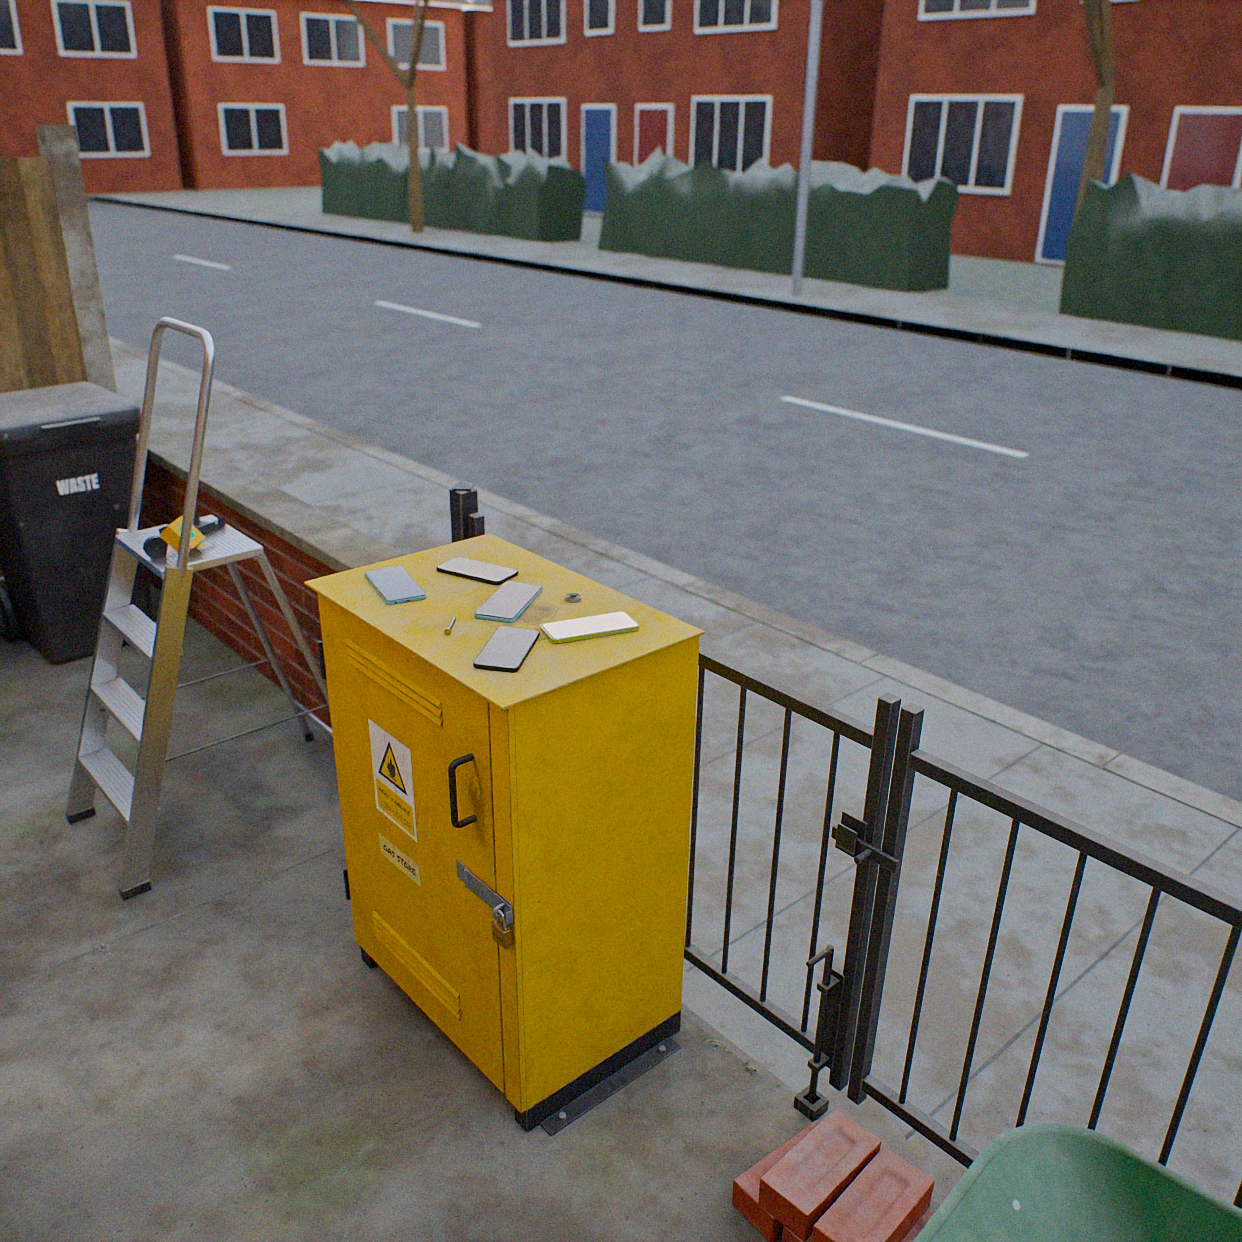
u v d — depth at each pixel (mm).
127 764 3219
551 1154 2019
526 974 1910
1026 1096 1750
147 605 3920
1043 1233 1333
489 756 1762
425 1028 2299
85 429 3517
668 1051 2245
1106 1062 1617
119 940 2526
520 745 1723
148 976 2422
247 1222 1878
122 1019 2303
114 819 2965
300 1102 2116
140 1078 2160
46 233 3833
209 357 2425
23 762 3219
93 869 2765
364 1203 1918
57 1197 1912
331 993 2386
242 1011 2332
